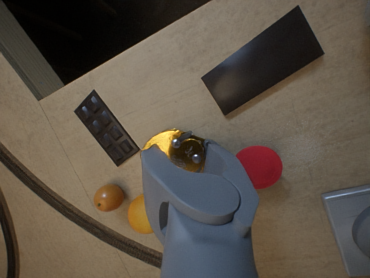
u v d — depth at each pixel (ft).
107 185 0.968
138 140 0.925
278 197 0.823
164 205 0.481
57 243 1.358
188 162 0.809
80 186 1.126
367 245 0.701
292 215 0.830
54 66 3.589
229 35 0.691
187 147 0.790
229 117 0.778
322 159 0.731
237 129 0.783
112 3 4.014
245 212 0.356
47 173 1.169
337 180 0.739
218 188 0.416
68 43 4.172
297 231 0.846
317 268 0.873
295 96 0.693
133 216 0.815
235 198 0.390
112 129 0.917
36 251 1.463
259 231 0.896
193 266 0.289
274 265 0.930
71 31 4.113
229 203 0.375
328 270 0.861
